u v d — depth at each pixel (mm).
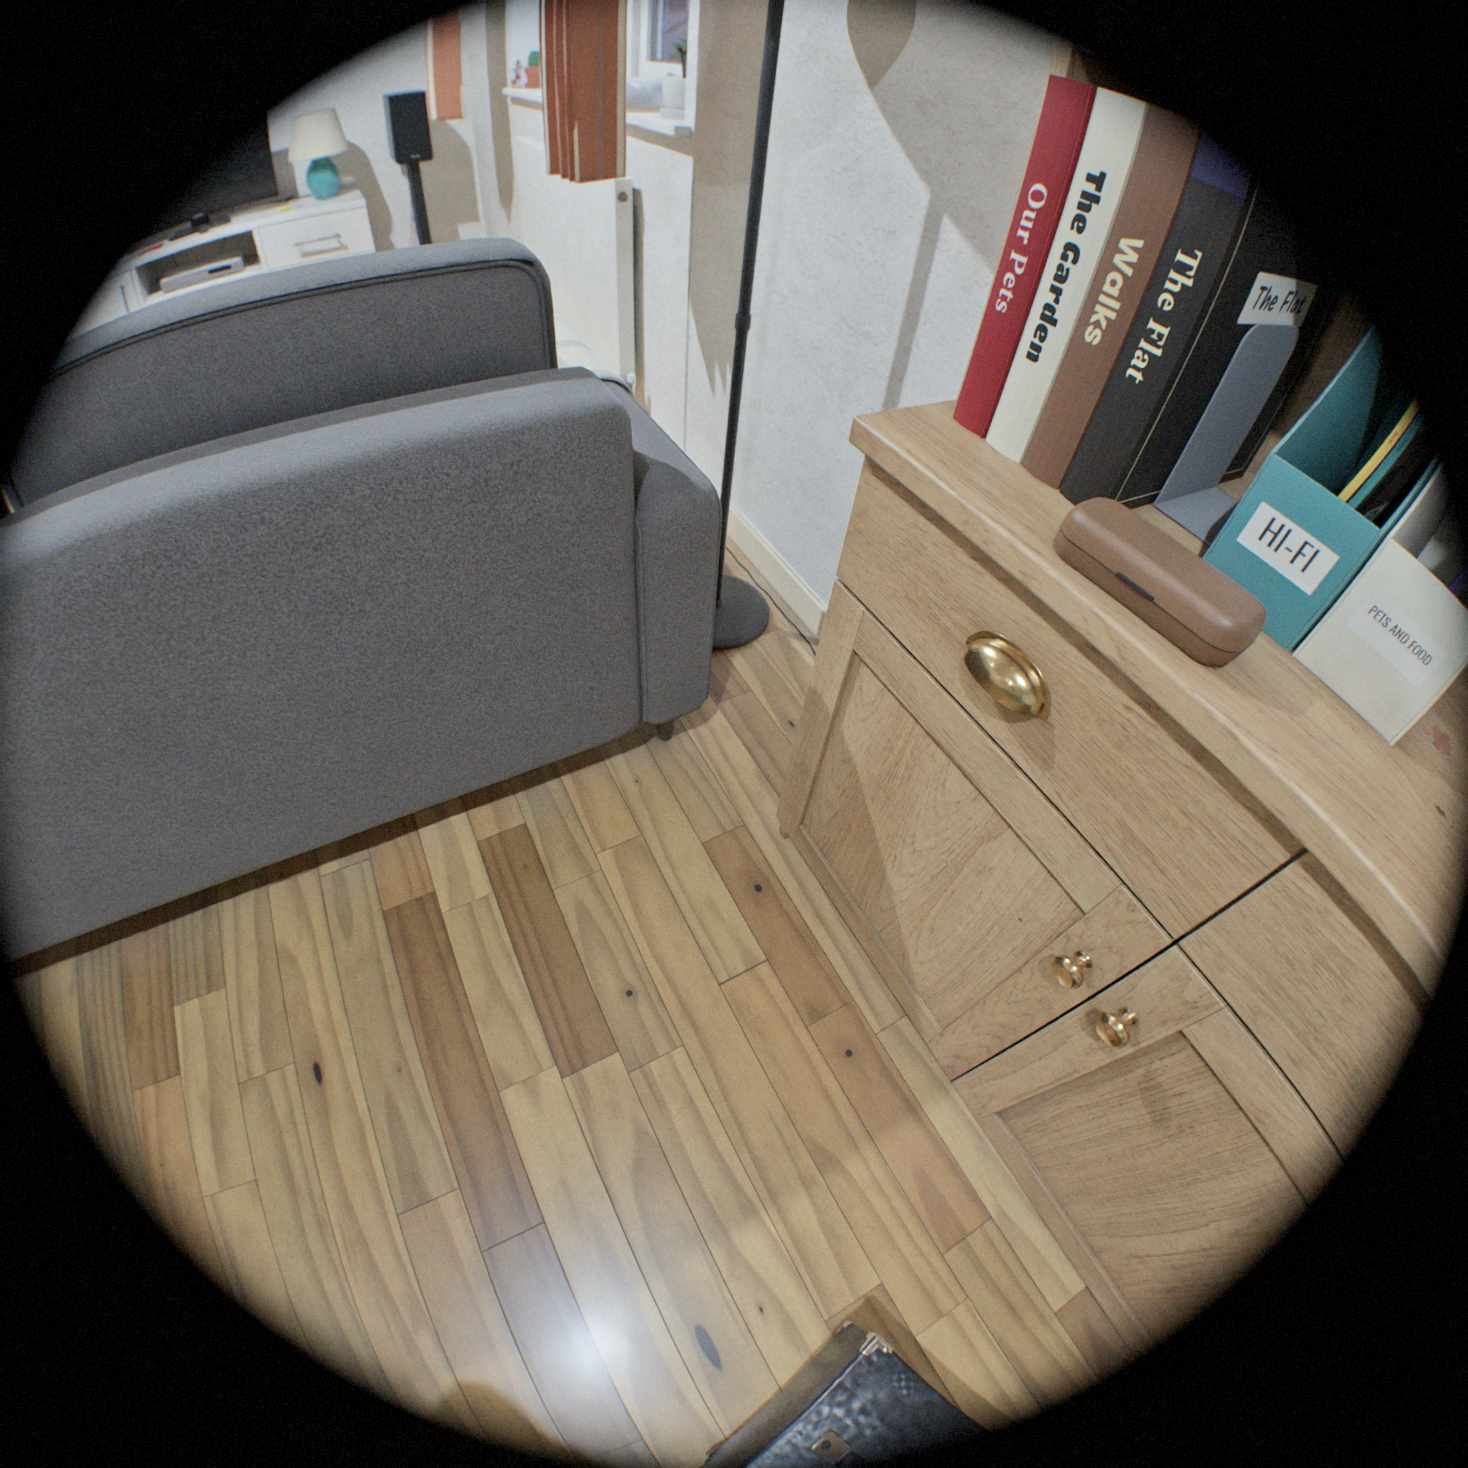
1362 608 388
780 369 1378
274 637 710
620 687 1075
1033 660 544
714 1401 699
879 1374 610
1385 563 365
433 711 909
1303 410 564
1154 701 454
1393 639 374
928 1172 892
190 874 890
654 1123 916
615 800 1259
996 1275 806
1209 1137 519
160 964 981
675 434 1953
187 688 696
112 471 606
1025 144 729
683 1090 947
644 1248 812
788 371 1355
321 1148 847
